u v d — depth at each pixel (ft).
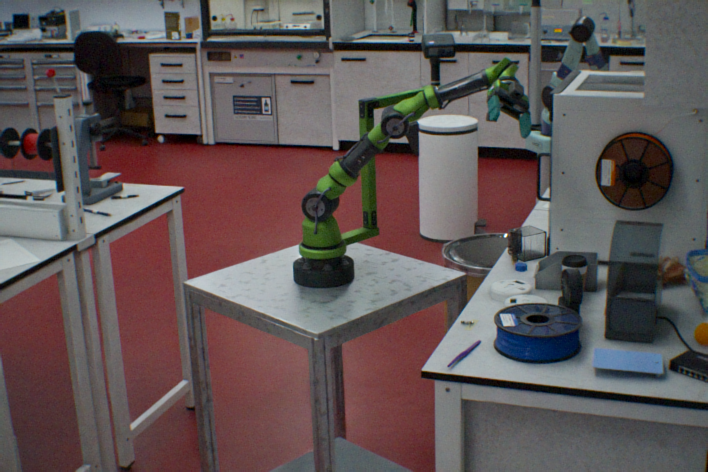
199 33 28.398
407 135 19.510
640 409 6.861
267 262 9.822
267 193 23.603
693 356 7.176
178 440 12.538
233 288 9.169
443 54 9.665
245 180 24.845
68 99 10.309
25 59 30.100
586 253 8.948
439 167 19.209
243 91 28.038
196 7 30.345
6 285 9.550
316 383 8.274
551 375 7.175
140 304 17.073
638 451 7.142
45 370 14.637
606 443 7.211
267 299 8.876
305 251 9.112
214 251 19.653
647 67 6.189
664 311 8.207
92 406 11.063
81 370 10.827
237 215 21.961
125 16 31.285
